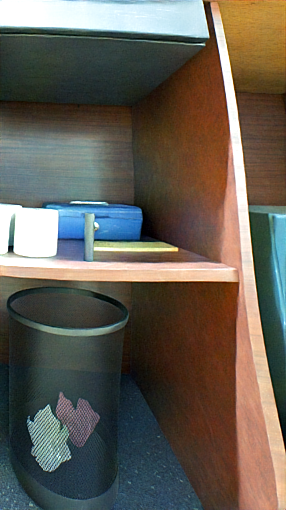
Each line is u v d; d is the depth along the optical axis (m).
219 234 0.474
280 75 0.830
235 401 0.403
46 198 0.956
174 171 0.671
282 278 0.450
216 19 0.530
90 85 0.748
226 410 0.420
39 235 0.525
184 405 0.522
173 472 0.515
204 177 0.541
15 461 0.492
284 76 0.835
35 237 0.524
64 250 0.583
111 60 0.599
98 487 0.477
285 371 0.436
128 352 0.801
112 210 0.734
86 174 0.967
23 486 0.468
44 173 0.979
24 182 0.976
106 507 0.445
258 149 0.935
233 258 0.431
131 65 0.613
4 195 0.969
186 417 0.515
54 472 0.447
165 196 0.706
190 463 0.500
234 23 0.600
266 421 0.356
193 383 0.500
